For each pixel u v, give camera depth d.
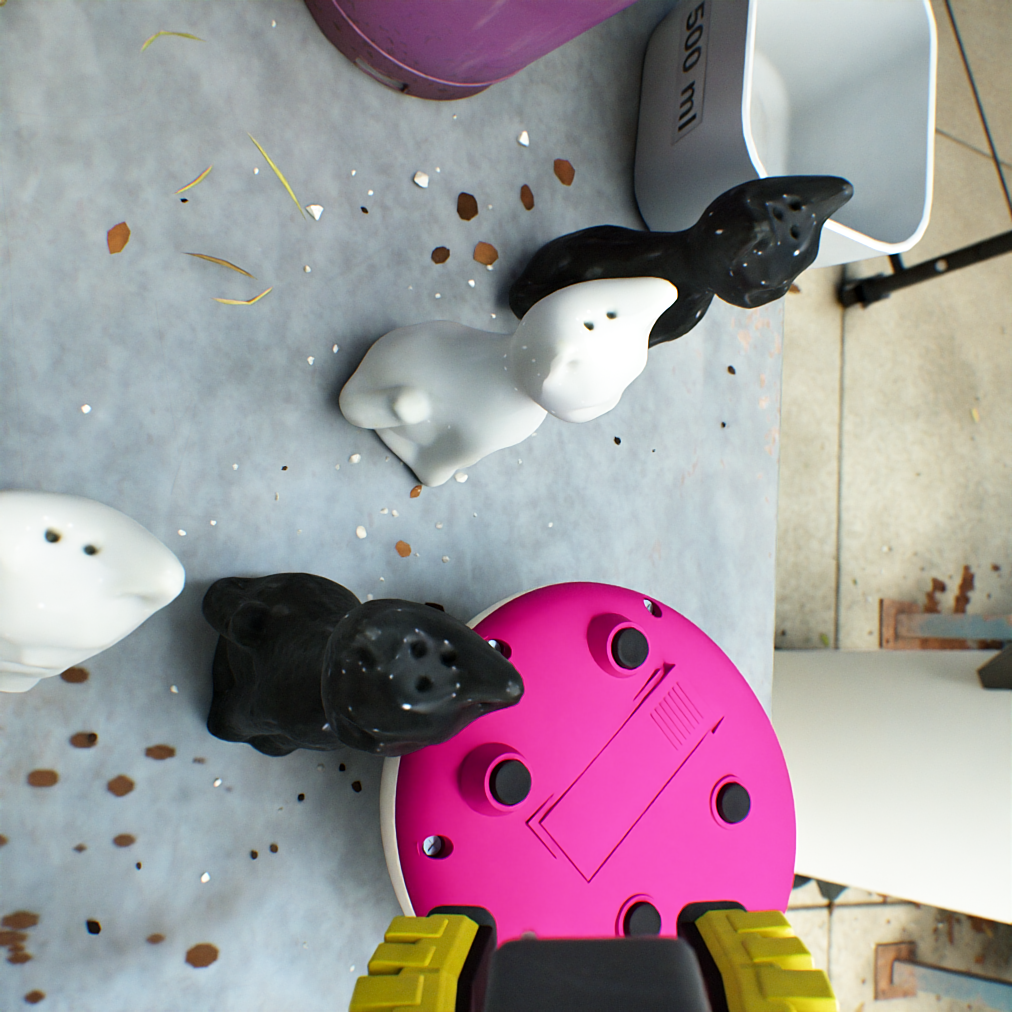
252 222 0.319
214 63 0.319
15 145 0.287
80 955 0.274
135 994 0.280
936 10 1.965
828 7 0.405
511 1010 0.106
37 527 0.181
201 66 0.316
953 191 1.933
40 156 0.290
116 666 0.286
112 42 0.304
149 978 0.282
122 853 0.282
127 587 0.183
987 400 1.918
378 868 0.318
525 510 0.359
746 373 0.418
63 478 0.284
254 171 0.321
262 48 0.327
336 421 0.327
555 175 0.380
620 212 0.394
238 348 0.313
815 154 0.421
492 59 0.323
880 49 0.404
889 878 1.244
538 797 0.264
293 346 0.322
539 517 0.361
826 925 1.579
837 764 1.260
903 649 1.724
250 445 0.312
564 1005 0.107
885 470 1.756
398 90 0.349
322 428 0.324
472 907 0.208
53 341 0.287
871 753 1.223
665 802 0.280
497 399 0.285
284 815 0.305
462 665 0.216
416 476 0.339
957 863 1.137
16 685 0.262
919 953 1.675
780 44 0.424
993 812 1.086
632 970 0.113
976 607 1.839
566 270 0.339
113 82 0.302
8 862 0.268
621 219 0.394
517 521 0.356
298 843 0.306
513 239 0.368
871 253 0.365
